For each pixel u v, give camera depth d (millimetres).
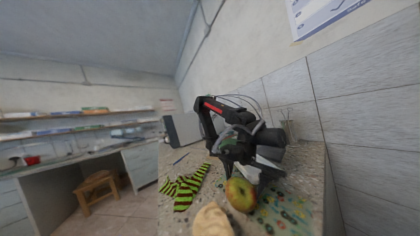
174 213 196
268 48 496
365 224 370
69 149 1187
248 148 212
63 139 1171
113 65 1490
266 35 488
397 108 267
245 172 233
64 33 937
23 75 1072
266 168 185
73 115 1137
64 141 1132
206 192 237
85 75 1354
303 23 375
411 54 237
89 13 816
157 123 1826
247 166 264
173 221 180
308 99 416
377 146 307
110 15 853
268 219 157
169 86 2072
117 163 1415
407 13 229
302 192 196
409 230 299
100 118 1387
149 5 827
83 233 742
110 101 1475
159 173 369
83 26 904
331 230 185
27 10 738
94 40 1053
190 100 1678
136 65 1576
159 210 208
